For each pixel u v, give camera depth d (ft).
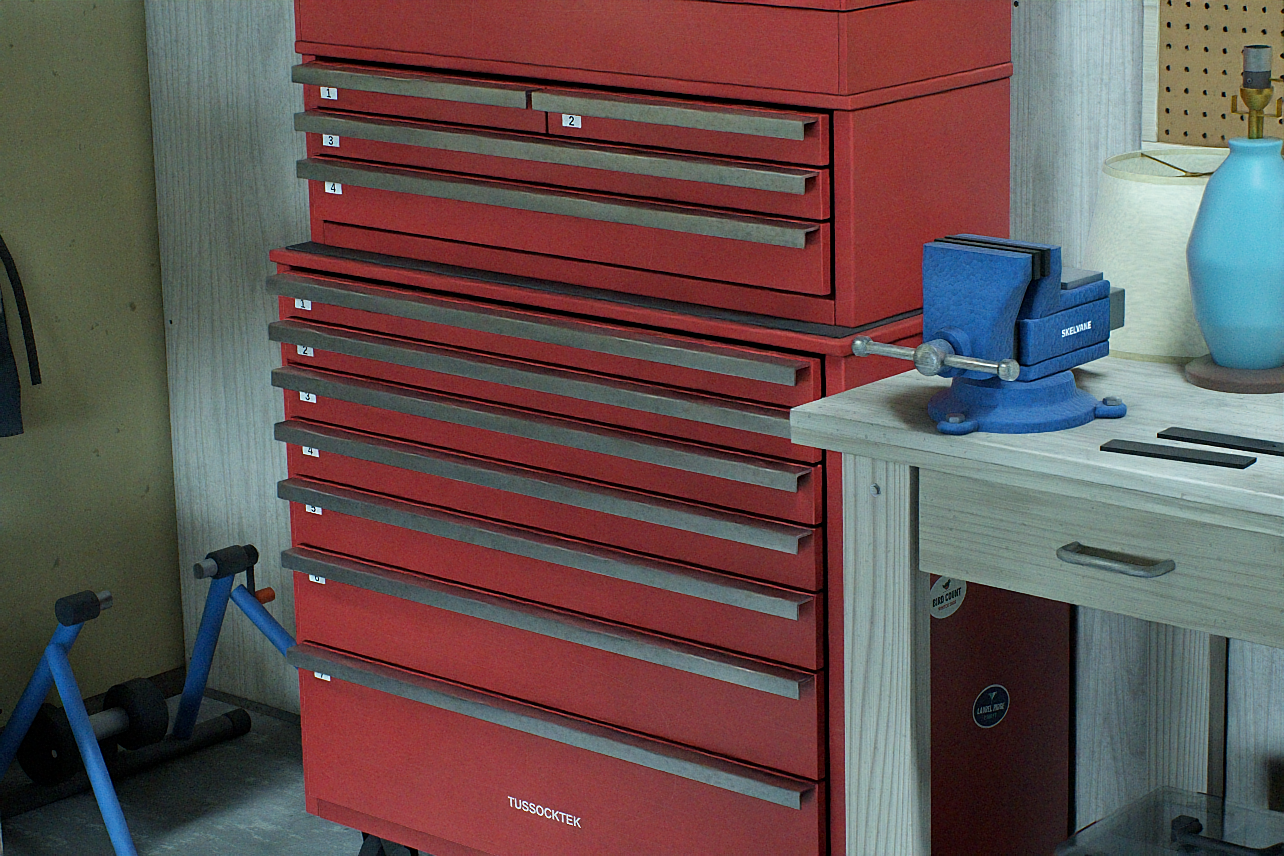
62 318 16.316
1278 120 12.081
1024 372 10.698
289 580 16.580
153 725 15.860
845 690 11.348
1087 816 13.451
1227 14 12.134
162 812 15.614
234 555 15.497
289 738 16.597
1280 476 10.038
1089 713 13.335
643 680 12.717
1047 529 10.616
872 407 11.023
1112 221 11.689
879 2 11.728
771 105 12.632
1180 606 10.325
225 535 16.851
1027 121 12.937
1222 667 12.779
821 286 11.894
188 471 16.947
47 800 15.691
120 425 16.710
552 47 12.595
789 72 11.830
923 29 11.967
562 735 12.945
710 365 12.008
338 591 13.832
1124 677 13.179
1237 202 10.974
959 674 12.658
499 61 12.812
